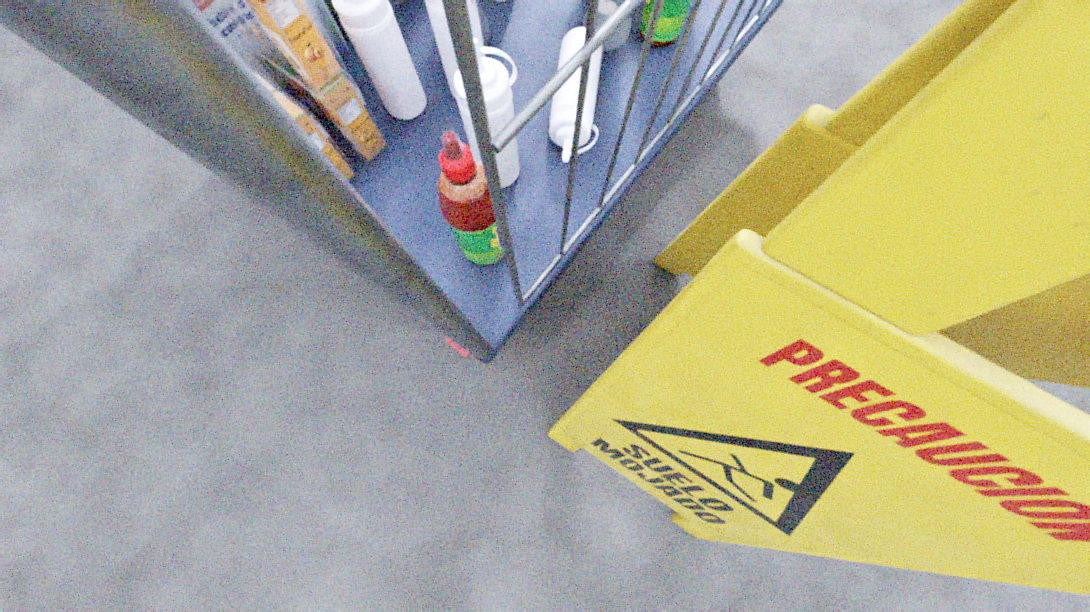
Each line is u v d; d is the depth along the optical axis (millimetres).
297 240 684
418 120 550
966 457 175
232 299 655
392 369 624
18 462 588
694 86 564
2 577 548
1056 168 94
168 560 553
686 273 600
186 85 69
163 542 559
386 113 553
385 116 552
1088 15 76
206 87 72
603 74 570
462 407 608
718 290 183
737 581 545
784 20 813
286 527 564
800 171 211
